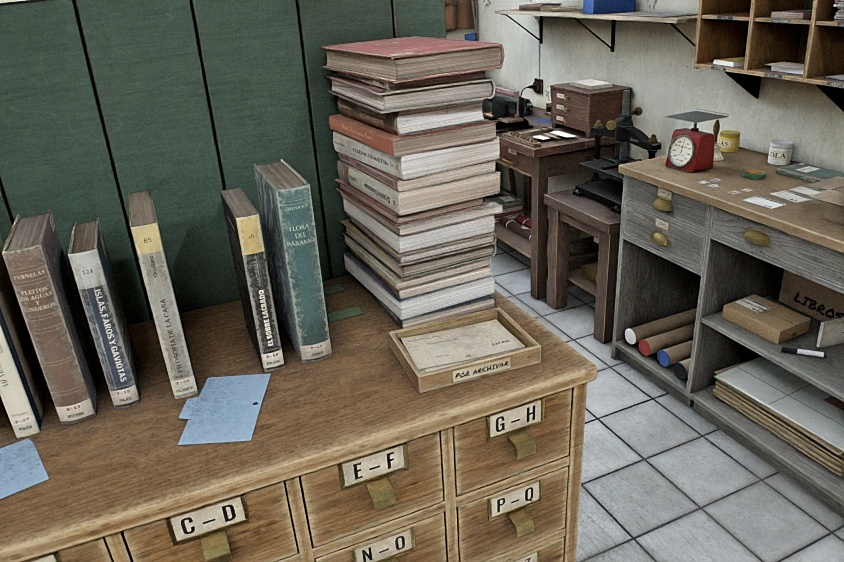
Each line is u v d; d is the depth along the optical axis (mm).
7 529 587
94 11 796
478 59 782
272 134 940
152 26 828
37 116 812
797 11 2235
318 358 826
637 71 3325
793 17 2199
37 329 680
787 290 2492
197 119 892
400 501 743
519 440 761
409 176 799
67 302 736
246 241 742
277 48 900
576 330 3306
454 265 882
